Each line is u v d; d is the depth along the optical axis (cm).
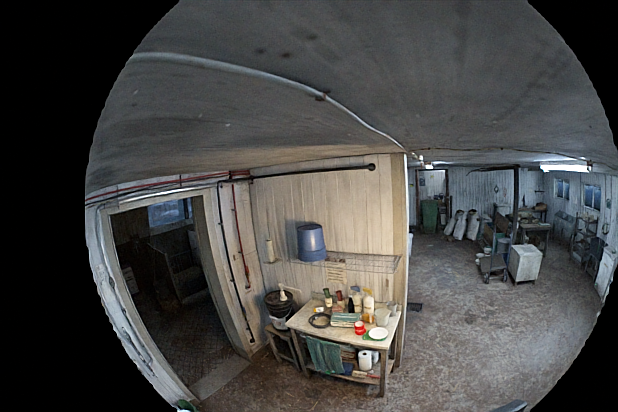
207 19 8.9
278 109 41.3
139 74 9.4
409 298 350.8
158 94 17.5
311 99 38.0
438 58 21.9
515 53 15.0
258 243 234.1
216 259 180.1
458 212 700.2
